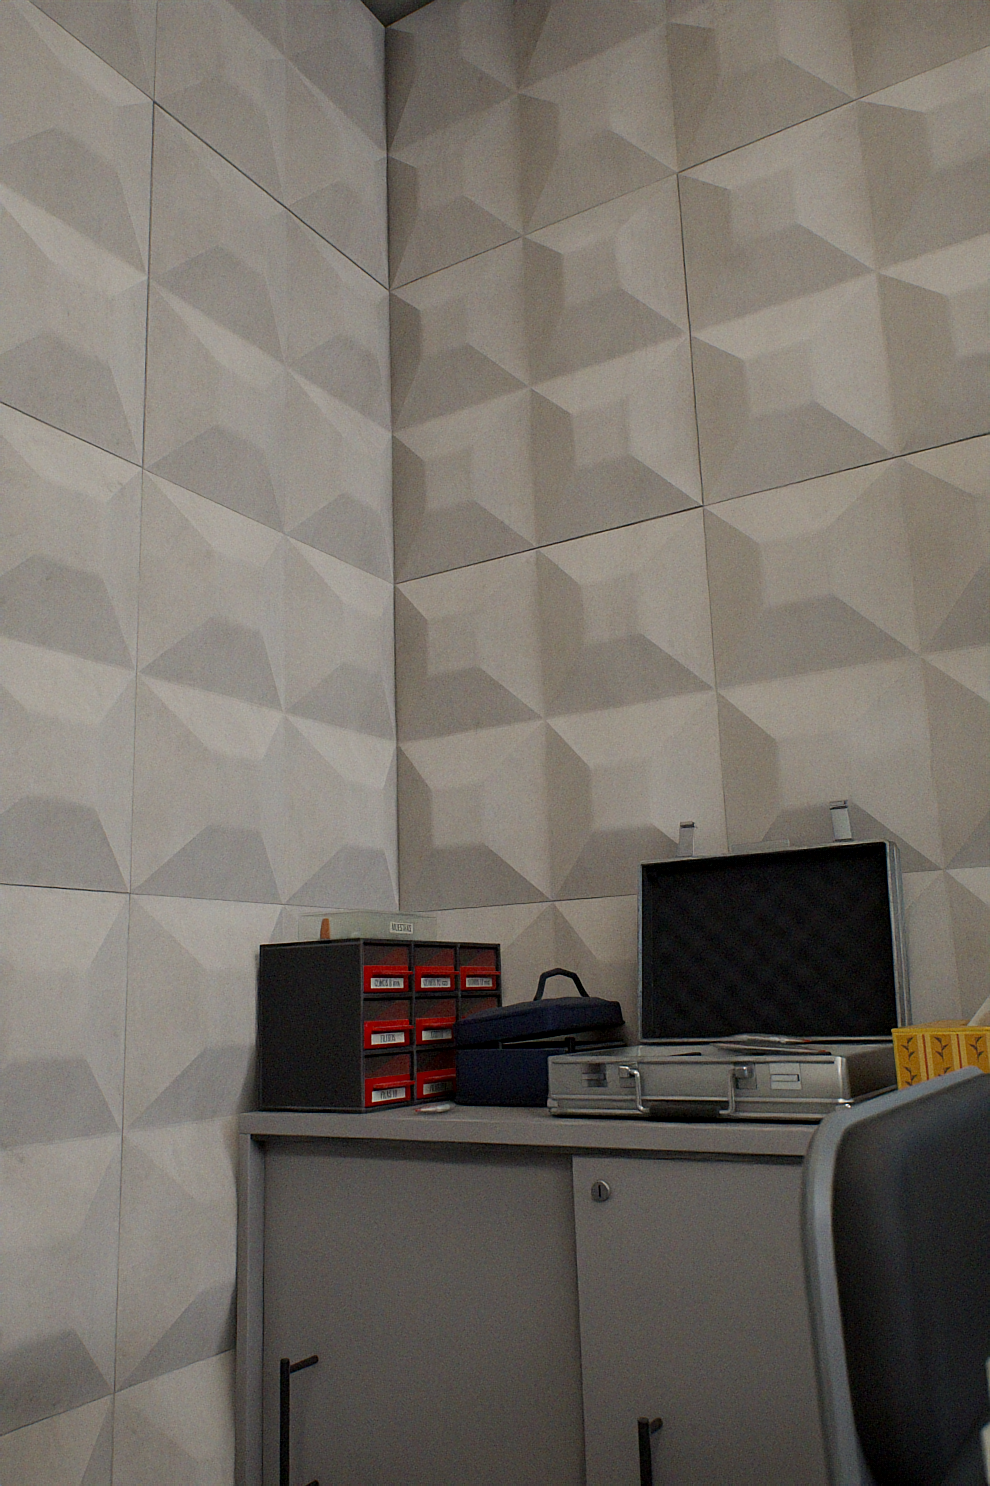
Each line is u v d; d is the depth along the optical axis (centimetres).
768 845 137.1
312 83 182.0
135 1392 121.5
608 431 162.2
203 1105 134.0
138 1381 122.2
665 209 166.5
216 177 154.6
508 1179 117.7
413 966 139.9
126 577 134.3
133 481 137.8
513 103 184.9
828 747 139.1
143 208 145.7
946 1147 49.0
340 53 184.7
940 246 145.3
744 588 149.2
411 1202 123.2
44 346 126.6
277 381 162.4
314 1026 133.6
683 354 161.6
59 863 121.5
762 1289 101.5
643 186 170.0
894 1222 40.9
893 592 140.8
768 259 155.0
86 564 126.6
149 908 131.3
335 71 184.9
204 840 136.9
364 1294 124.4
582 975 152.6
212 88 157.1
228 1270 130.0
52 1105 116.2
